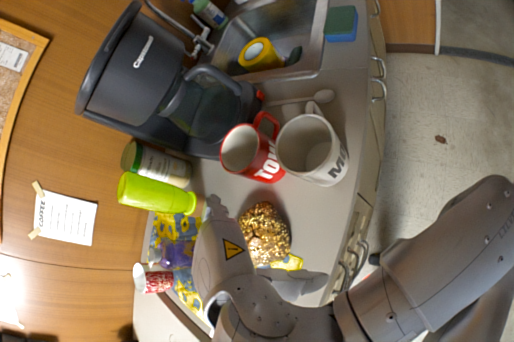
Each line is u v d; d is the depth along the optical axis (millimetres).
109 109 247
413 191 889
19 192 287
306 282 176
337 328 91
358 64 325
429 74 921
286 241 309
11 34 171
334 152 227
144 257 595
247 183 409
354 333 74
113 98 231
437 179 813
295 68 409
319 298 264
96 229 489
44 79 312
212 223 182
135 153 402
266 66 627
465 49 734
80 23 346
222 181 453
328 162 227
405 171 942
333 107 338
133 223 592
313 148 336
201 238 182
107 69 198
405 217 882
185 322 414
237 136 347
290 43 680
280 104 402
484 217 58
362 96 309
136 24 206
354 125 308
